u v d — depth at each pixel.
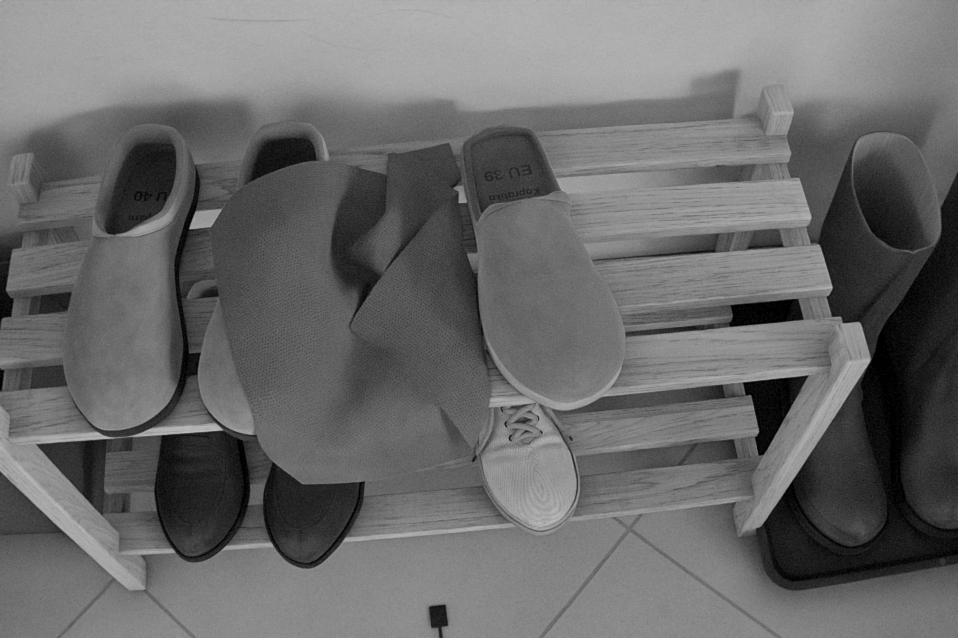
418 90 0.939
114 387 0.767
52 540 1.157
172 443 1.052
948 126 1.042
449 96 0.950
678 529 1.157
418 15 0.859
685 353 0.826
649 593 1.122
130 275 0.790
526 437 1.048
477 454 1.062
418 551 1.151
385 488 1.188
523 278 0.791
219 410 0.765
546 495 1.021
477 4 0.854
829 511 1.108
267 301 0.778
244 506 1.063
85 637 1.101
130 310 0.783
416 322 0.825
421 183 0.893
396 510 1.070
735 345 0.828
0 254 1.083
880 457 1.187
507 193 0.883
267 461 1.098
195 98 0.915
